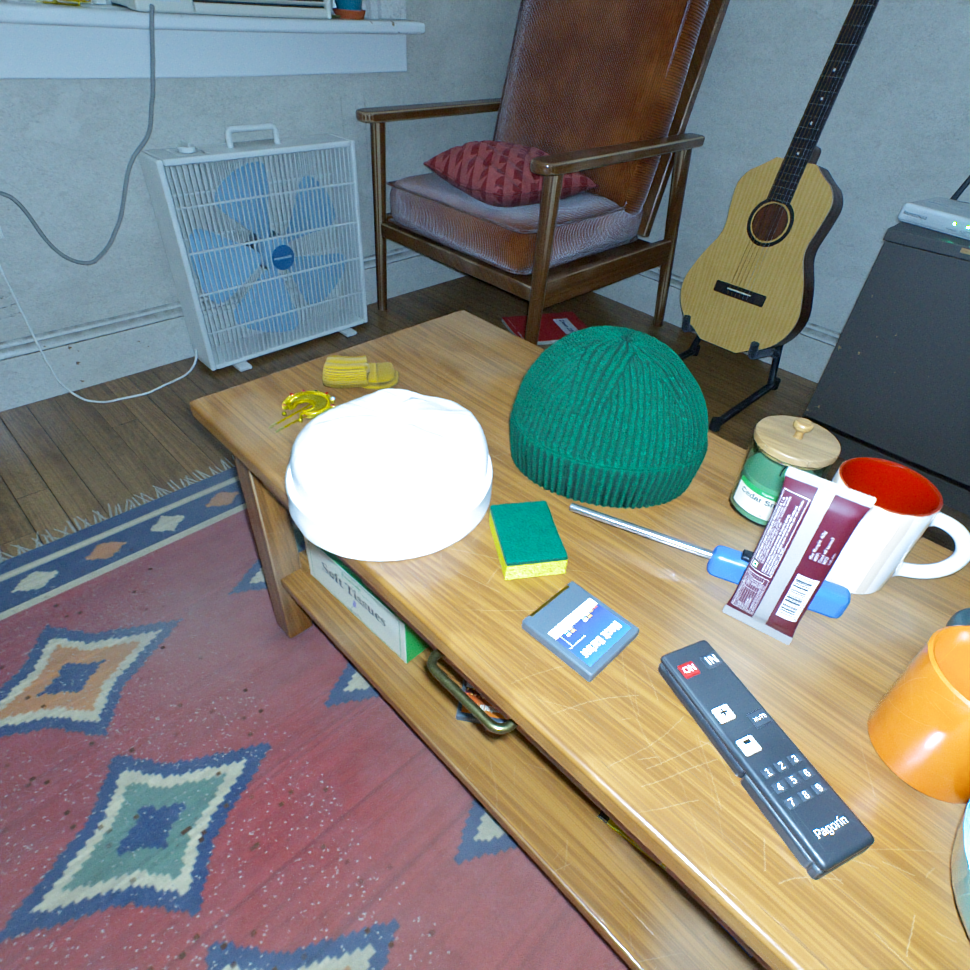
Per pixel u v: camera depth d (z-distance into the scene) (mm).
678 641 519
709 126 1725
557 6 1664
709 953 588
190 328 1600
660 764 435
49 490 1250
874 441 1393
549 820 671
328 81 1608
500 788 695
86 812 786
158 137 1410
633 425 590
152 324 1586
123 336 1552
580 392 592
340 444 555
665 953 586
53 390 1503
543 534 576
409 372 842
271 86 1520
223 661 963
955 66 1335
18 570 1081
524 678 483
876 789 431
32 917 702
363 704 921
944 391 1257
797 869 389
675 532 624
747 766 417
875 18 1393
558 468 632
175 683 929
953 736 393
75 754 841
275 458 679
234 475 1312
